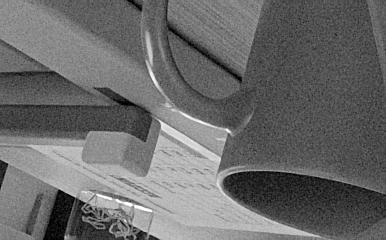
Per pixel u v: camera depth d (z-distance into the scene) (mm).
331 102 315
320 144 312
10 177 3483
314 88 319
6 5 450
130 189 858
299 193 384
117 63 484
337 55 320
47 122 565
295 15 333
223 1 465
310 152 312
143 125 533
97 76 510
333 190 386
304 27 329
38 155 846
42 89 612
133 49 484
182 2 478
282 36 334
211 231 946
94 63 492
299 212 382
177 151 709
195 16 489
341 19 323
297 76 323
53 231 3566
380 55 94
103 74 504
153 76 331
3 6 452
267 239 915
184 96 326
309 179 386
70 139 554
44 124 566
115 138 529
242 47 510
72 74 517
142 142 533
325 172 309
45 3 445
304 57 325
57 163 854
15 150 851
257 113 329
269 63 334
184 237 1007
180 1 477
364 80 315
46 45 486
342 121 312
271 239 910
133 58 484
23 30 475
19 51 509
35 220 3525
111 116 536
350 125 312
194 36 513
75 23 458
